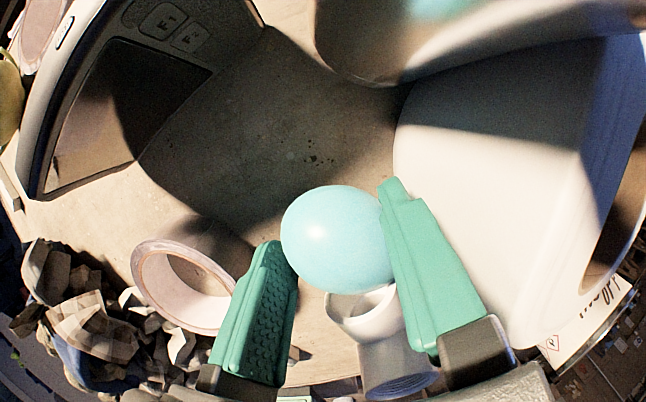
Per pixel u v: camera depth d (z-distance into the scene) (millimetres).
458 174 63
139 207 130
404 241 56
